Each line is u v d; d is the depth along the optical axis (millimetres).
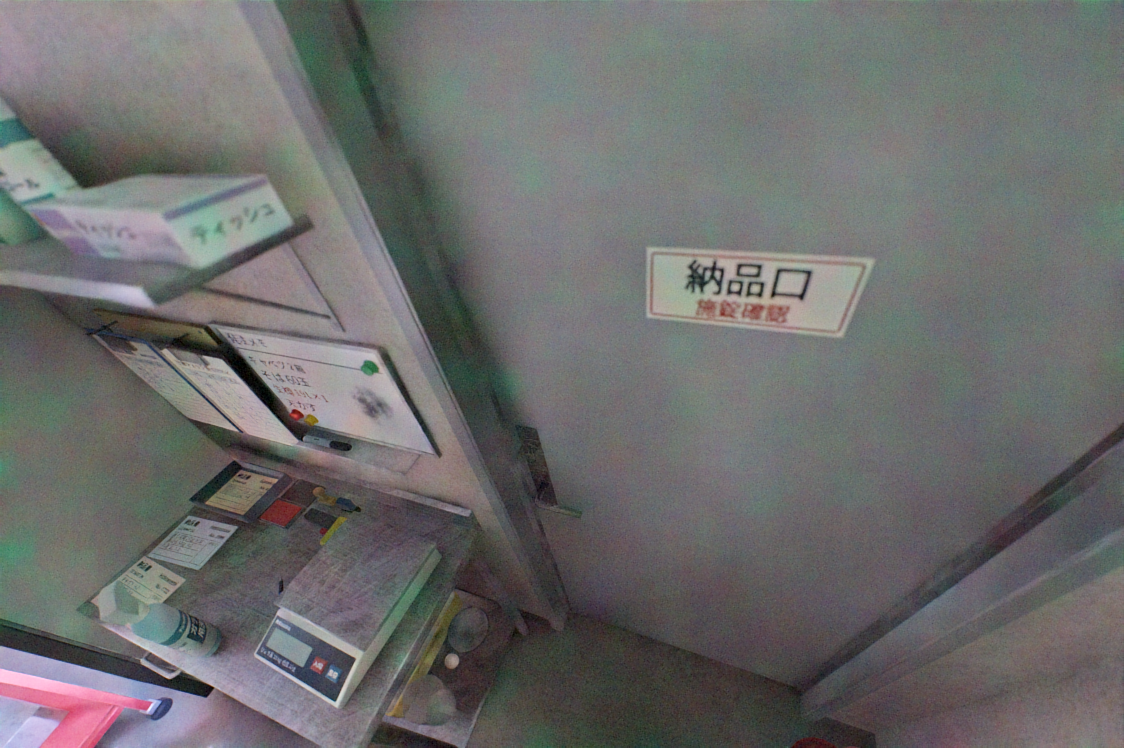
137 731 1510
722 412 630
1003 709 796
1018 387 458
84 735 1332
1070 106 303
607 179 446
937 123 332
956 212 368
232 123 462
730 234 444
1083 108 301
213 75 429
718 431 662
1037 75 298
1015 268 382
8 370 865
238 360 880
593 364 648
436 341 631
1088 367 421
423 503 1049
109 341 921
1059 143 318
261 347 786
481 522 1084
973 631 679
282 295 662
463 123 454
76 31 445
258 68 407
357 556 948
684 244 468
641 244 485
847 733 1328
